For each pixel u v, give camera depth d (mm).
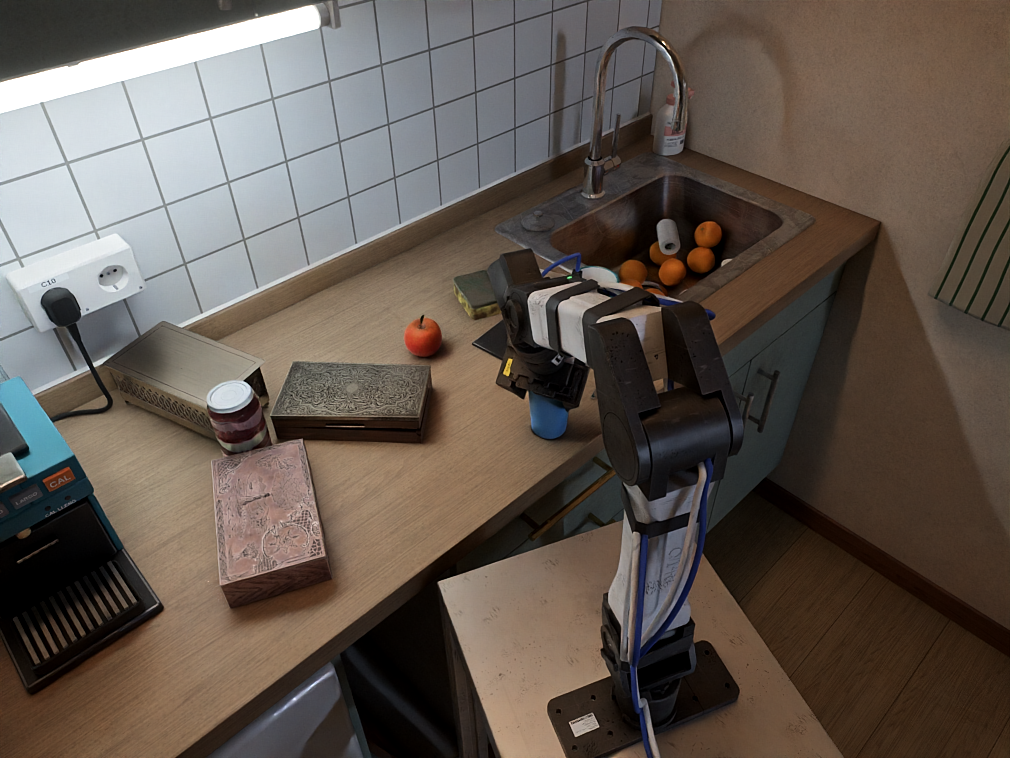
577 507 1246
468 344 1244
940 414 1624
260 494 950
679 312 582
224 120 1097
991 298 1367
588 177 1575
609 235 1639
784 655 1780
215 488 958
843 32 1410
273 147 1172
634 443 551
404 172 1376
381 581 908
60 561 874
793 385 1774
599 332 565
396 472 1037
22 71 632
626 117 1759
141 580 898
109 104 981
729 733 786
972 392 1549
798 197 1600
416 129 1349
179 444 1082
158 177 1070
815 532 2043
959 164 1368
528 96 1504
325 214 1299
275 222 1238
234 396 984
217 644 849
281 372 1197
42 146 950
